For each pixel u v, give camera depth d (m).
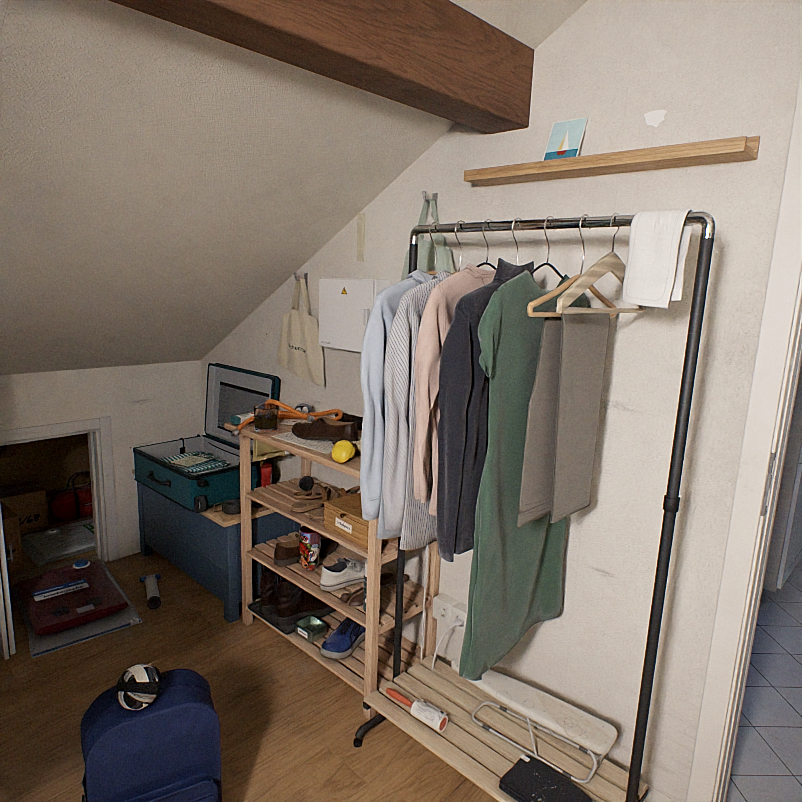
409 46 1.312
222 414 2.989
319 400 2.502
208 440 2.997
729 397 1.410
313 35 1.131
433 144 1.929
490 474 1.348
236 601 2.491
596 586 1.711
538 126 1.667
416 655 2.198
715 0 1.334
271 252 2.270
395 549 1.931
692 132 1.398
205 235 1.997
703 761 1.542
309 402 2.551
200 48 1.276
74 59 1.200
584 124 1.566
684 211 1.171
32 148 1.385
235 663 2.233
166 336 2.706
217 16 1.036
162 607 2.587
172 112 1.423
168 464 2.557
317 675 2.183
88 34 1.158
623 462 1.611
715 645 1.487
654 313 1.508
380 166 1.951
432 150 1.934
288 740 1.872
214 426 3.045
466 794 1.699
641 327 1.534
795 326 1.303
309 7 1.115
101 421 2.833
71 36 1.150
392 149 1.880
